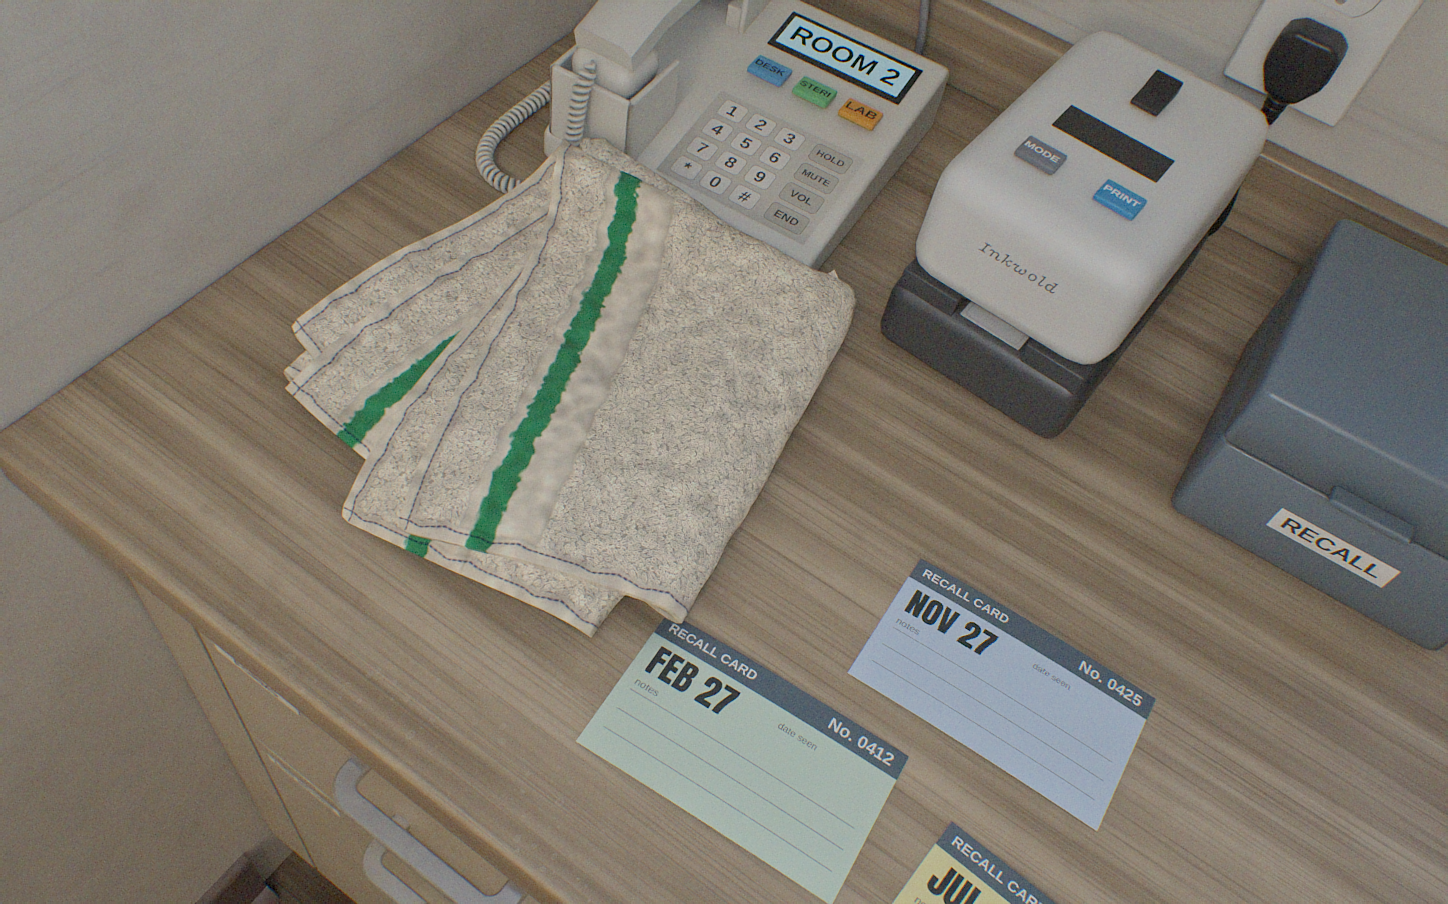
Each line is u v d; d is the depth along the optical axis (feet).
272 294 2.114
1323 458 1.823
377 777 2.214
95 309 1.934
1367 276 1.982
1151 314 2.257
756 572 1.900
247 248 2.162
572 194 2.148
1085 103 2.033
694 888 1.602
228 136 1.975
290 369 1.949
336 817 2.782
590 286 2.074
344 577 1.809
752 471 1.926
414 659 1.745
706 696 1.759
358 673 1.722
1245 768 1.802
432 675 1.734
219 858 3.484
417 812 2.206
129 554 1.792
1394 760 1.840
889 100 2.413
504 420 1.885
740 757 1.709
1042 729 1.792
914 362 2.202
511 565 1.777
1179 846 1.718
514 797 1.645
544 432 1.881
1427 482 1.749
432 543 1.817
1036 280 1.914
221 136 1.962
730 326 2.044
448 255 2.100
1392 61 2.189
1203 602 1.969
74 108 1.696
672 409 1.919
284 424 1.957
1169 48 2.416
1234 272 2.451
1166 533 2.042
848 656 1.833
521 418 1.891
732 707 1.753
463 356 1.967
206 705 2.842
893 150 2.368
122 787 2.809
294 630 1.749
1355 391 1.823
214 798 3.246
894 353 2.209
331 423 1.911
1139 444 2.151
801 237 2.243
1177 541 2.035
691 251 2.116
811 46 2.472
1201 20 2.343
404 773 1.649
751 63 2.419
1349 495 1.829
